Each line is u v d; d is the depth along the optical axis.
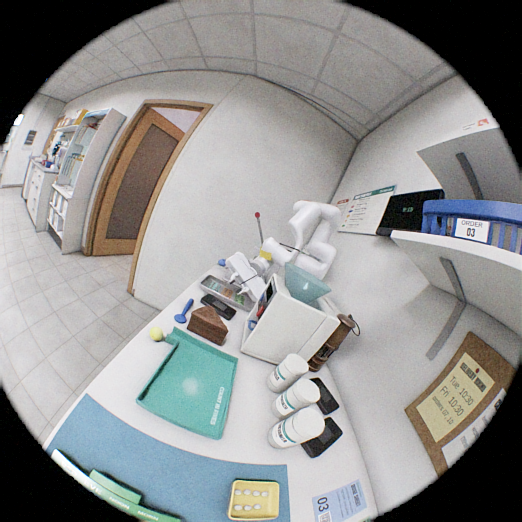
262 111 1.022
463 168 0.091
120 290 1.362
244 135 1.097
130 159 1.278
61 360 0.381
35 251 0.636
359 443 0.181
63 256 1.019
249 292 0.624
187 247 1.354
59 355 0.391
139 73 0.637
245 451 0.152
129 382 0.178
